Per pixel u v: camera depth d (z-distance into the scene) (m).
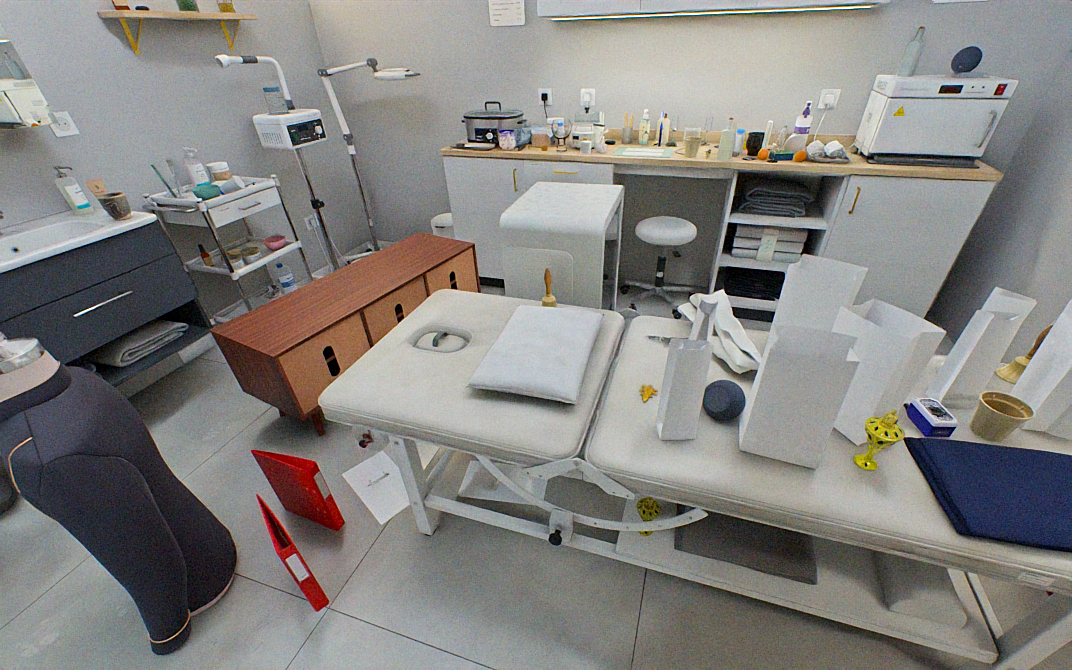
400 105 2.990
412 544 1.535
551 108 2.717
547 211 1.630
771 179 2.449
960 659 1.219
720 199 2.693
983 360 1.027
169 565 1.146
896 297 2.291
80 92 1.867
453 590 1.403
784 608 1.337
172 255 1.894
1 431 0.969
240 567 1.482
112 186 2.018
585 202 1.707
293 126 2.393
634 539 1.298
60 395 1.017
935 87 1.887
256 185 2.240
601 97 2.602
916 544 0.850
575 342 1.250
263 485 1.755
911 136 2.000
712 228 2.801
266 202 2.313
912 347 0.889
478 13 2.555
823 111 2.327
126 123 2.030
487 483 1.734
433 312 1.558
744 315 2.665
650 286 2.831
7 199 1.719
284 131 2.356
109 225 1.708
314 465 1.419
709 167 2.214
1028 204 2.042
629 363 1.298
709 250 2.882
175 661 1.260
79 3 1.821
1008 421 0.967
